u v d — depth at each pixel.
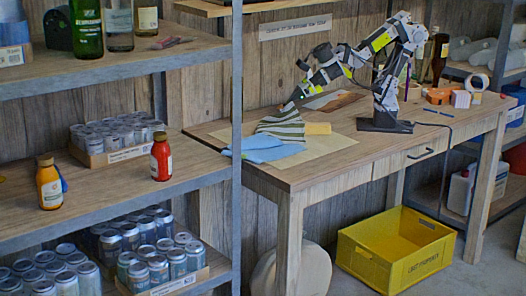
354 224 2.946
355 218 3.239
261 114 2.424
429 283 2.851
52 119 1.926
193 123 2.308
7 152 1.862
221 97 2.360
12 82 1.343
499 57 2.803
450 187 3.265
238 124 1.827
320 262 2.491
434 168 3.631
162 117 2.183
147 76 2.108
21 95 1.363
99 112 2.029
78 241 2.133
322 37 2.631
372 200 3.294
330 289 2.790
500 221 3.413
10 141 1.858
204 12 1.960
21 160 1.868
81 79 1.446
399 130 2.263
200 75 2.259
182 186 1.759
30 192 1.674
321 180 1.938
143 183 1.741
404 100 2.610
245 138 2.096
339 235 2.886
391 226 3.153
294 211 1.935
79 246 2.142
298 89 2.175
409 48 2.186
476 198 2.883
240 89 1.789
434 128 2.321
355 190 3.158
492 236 3.260
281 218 1.964
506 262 3.030
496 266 2.995
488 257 3.068
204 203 2.352
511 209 3.414
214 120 2.348
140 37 1.773
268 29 2.408
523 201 3.494
